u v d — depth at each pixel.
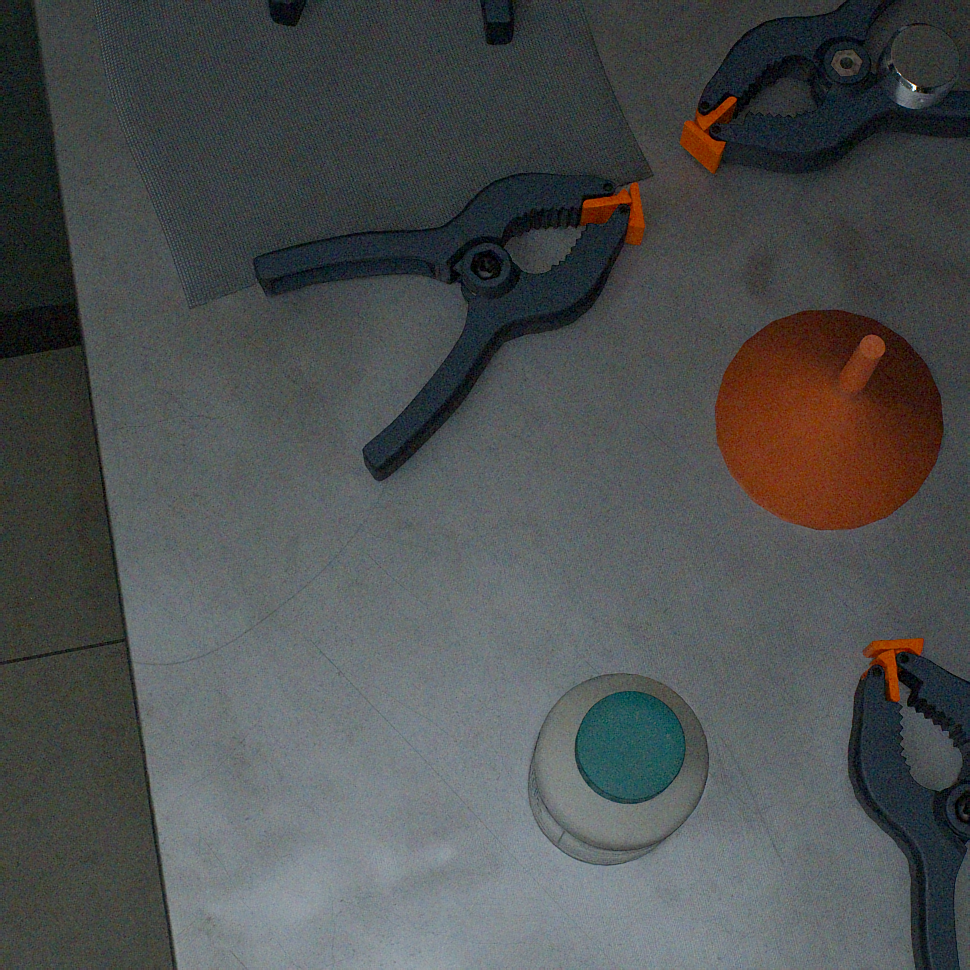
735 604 0.847
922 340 0.877
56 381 1.795
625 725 0.683
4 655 1.731
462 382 0.845
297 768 0.829
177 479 0.861
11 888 1.680
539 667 0.840
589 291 0.856
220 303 0.882
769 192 0.895
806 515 0.846
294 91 0.907
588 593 0.848
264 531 0.855
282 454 0.864
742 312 0.881
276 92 0.906
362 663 0.841
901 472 0.842
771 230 0.891
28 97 1.332
